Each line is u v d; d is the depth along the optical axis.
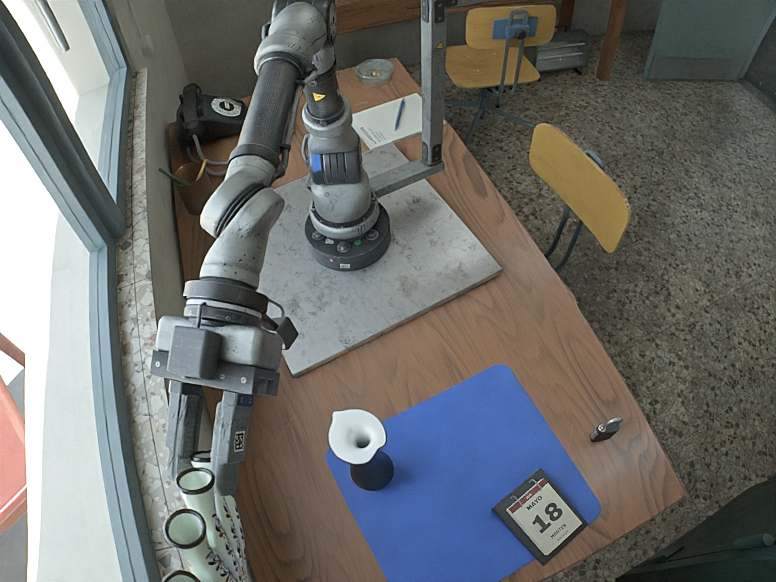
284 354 0.895
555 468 0.772
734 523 0.962
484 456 0.792
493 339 0.916
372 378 0.883
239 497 0.764
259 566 0.697
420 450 0.804
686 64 2.577
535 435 0.807
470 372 0.881
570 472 0.765
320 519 0.744
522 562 0.687
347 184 0.884
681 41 2.431
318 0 0.536
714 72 2.645
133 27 1.132
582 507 0.729
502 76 1.767
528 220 2.056
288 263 1.010
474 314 0.947
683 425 1.517
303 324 0.929
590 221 1.167
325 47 0.577
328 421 0.840
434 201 1.089
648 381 1.624
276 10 0.537
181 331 0.347
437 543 0.714
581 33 2.518
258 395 0.870
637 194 2.130
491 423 0.824
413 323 0.942
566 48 2.622
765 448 1.425
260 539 0.724
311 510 0.752
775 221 2.025
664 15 2.275
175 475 0.356
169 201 1.149
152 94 1.244
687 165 2.244
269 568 0.696
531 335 0.916
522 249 1.030
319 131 0.743
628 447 0.781
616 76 2.696
